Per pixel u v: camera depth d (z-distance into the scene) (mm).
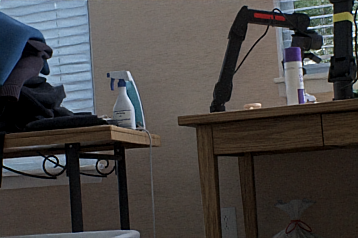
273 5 3194
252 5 3223
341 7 2453
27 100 2567
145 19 3371
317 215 3085
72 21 3526
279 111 2412
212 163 2512
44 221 3465
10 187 3515
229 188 3205
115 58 3404
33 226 3481
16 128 2586
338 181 3067
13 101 2512
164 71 3328
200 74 3276
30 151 3252
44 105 2652
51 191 3463
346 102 2349
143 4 3378
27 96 2568
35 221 3479
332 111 2386
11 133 2484
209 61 3267
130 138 2653
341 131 2393
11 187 3514
